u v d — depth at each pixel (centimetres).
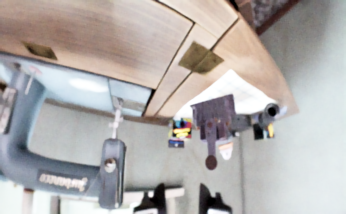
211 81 19.3
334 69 30.6
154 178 46.7
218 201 8.0
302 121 45.9
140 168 45.0
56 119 31.6
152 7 8.7
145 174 45.3
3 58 7.3
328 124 32.9
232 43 12.0
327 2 28.9
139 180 43.3
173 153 54.7
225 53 13.5
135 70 16.6
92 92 20.7
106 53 13.0
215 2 8.2
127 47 12.6
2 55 7.1
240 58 13.9
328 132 32.4
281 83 18.0
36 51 9.6
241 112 33.1
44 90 16.8
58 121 31.9
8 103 9.1
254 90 21.0
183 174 54.3
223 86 20.4
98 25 9.4
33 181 10.4
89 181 16.2
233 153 78.3
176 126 35.5
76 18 8.1
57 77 14.9
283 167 51.9
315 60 39.9
